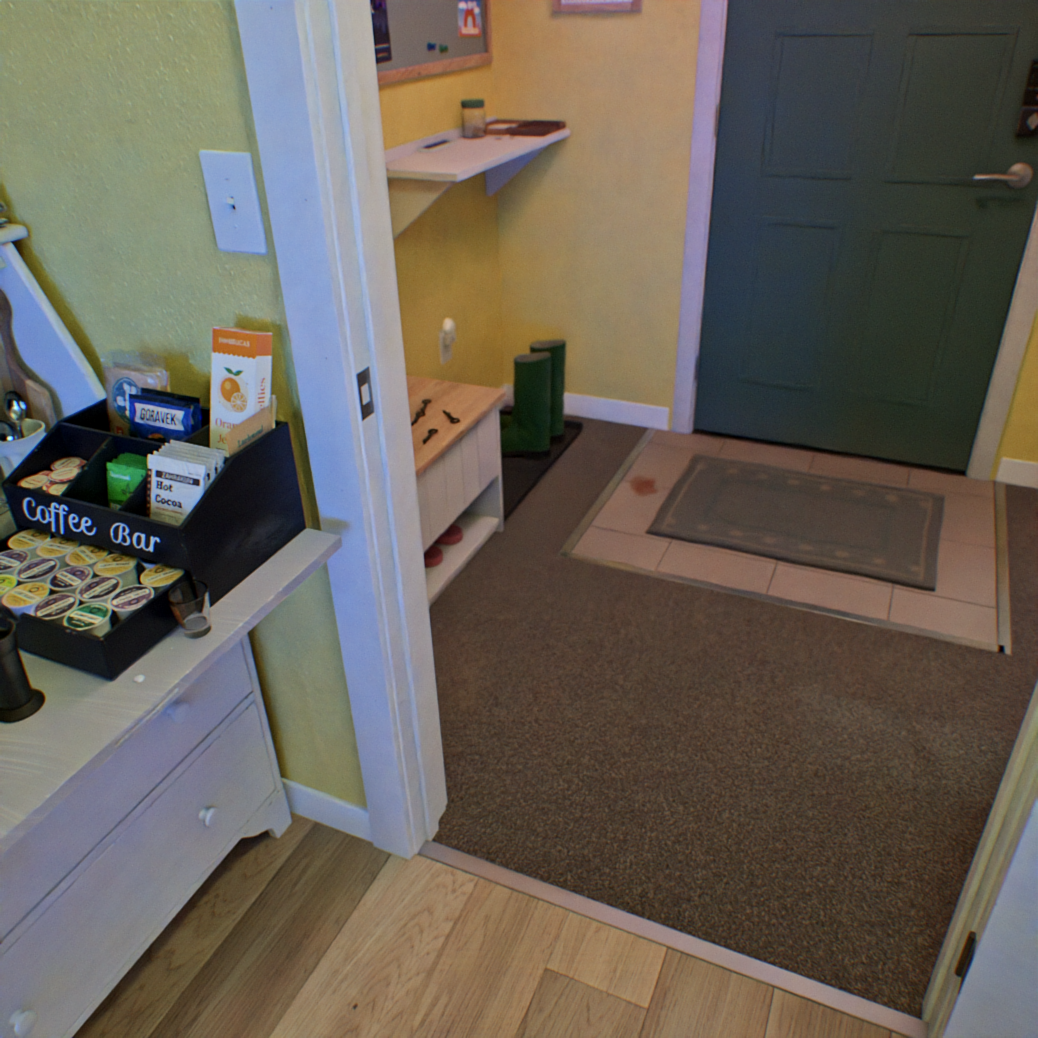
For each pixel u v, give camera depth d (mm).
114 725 967
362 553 1352
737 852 1704
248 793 1637
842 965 1505
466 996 1478
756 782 1850
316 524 1388
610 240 3041
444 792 1803
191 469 1108
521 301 3291
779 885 1640
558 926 1582
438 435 2249
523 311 3307
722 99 2692
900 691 2070
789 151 2685
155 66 1107
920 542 2585
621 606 2378
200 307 1269
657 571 2508
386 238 1219
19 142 1258
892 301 2770
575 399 3387
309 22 997
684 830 1751
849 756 1904
